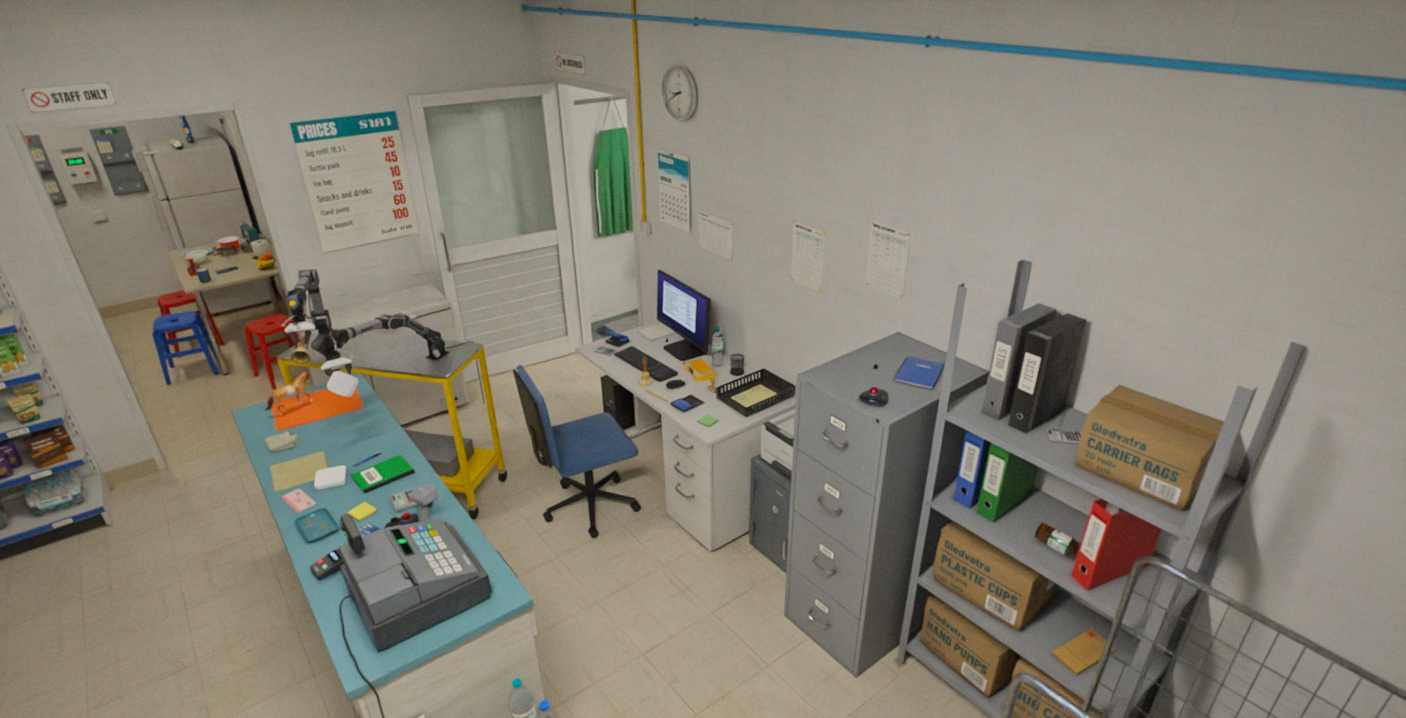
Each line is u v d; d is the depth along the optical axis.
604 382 4.882
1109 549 2.388
